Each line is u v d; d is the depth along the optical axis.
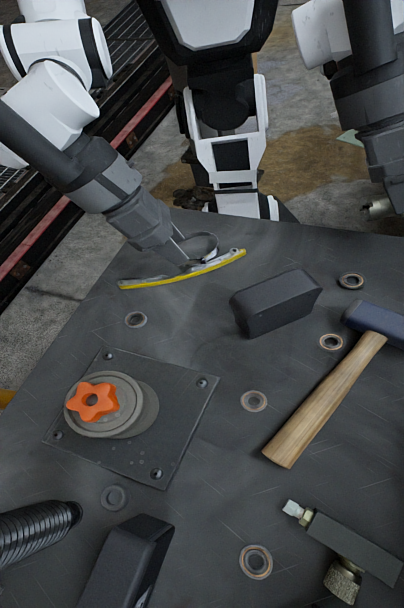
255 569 0.352
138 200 0.432
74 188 0.398
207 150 0.849
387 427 0.402
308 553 0.356
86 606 0.292
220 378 0.466
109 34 3.237
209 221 0.617
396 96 0.376
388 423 0.404
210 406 0.449
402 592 0.332
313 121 2.083
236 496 0.391
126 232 0.453
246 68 0.706
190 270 0.557
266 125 0.823
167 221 0.471
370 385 0.429
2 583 0.388
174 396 0.452
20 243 1.915
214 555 0.368
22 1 0.508
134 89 2.585
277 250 0.560
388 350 0.447
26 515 0.325
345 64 0.387
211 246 0.587
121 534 0.316
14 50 0.484
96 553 0.386
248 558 0.362
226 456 0.415
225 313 0.516
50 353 0.531
